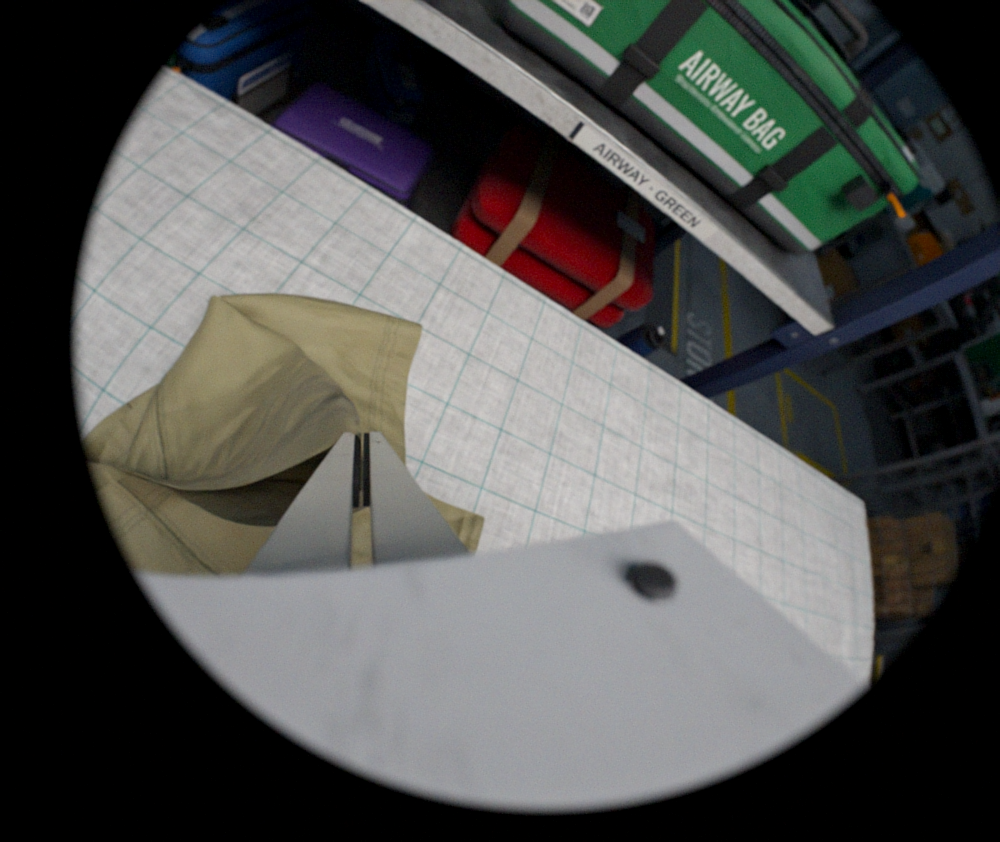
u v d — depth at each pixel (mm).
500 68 373
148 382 216
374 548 81
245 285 271
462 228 718
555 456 351
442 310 351
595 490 358
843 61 383
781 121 396
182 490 157
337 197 340
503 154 731
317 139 603
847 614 488
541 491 330
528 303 408
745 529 443
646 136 458
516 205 669
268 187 308
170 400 206
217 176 288
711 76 373
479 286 383
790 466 545
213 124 301
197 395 211
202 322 223
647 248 838
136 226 241
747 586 52
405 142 702
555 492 336
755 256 487
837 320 551
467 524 278
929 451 3195
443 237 384
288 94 685
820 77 350
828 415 2547
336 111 645
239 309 242
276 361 229
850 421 2720
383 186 646
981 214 3540
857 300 536
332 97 653
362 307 313
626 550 58
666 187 438
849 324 533
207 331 220
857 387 3063
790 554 469
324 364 272
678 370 1855
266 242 291
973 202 3671
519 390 359
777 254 531
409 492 104
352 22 851
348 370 283
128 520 164
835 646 449
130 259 232
